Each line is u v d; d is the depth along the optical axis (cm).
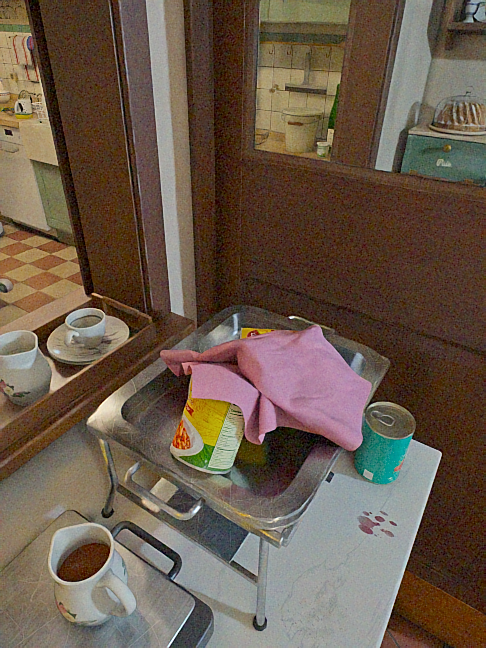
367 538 61.5
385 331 89.1
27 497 65.5
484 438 87.9
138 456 50.5
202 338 68.9
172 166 78.8
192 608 49.5
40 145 291.0
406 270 79.7
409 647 124.2
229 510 44.8
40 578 51.8
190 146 80.9
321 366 54.4
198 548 59.8
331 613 53.5
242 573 52.0
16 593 50.4
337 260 86.5
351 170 77.6
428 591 117.4
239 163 88.4
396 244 78.5
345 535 61.8
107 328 81.3
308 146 237.1
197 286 97.2
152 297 83.7
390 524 63.4
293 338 54.7
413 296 81.3
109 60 62.7
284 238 90.8
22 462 61.3
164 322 87.2
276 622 52.5
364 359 65.7
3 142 316.5
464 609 113.0
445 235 73.2
